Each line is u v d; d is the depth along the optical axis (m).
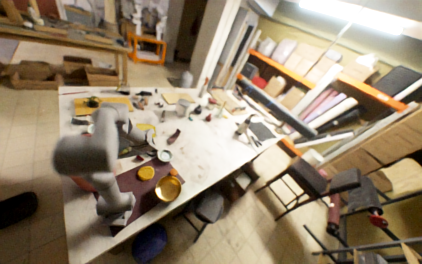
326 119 2.452
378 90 1.792
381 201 1.810
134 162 0.689
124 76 2.257
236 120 1.480
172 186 0.671
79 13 2.613
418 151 1.897
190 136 1.002
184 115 1.124
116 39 2.081
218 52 2.994
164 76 3.617
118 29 3.585
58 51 2.598
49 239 0.874
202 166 0.841
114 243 0.444
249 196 1.809
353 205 1.476
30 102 1.558
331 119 2.543
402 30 1.142
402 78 1.634
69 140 0.178
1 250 0.757
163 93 1.280
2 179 0.985
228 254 1.226
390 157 1.753
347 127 2.491
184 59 5.514
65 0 2.687
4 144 1.152
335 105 2.324
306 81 2.397
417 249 1.100
